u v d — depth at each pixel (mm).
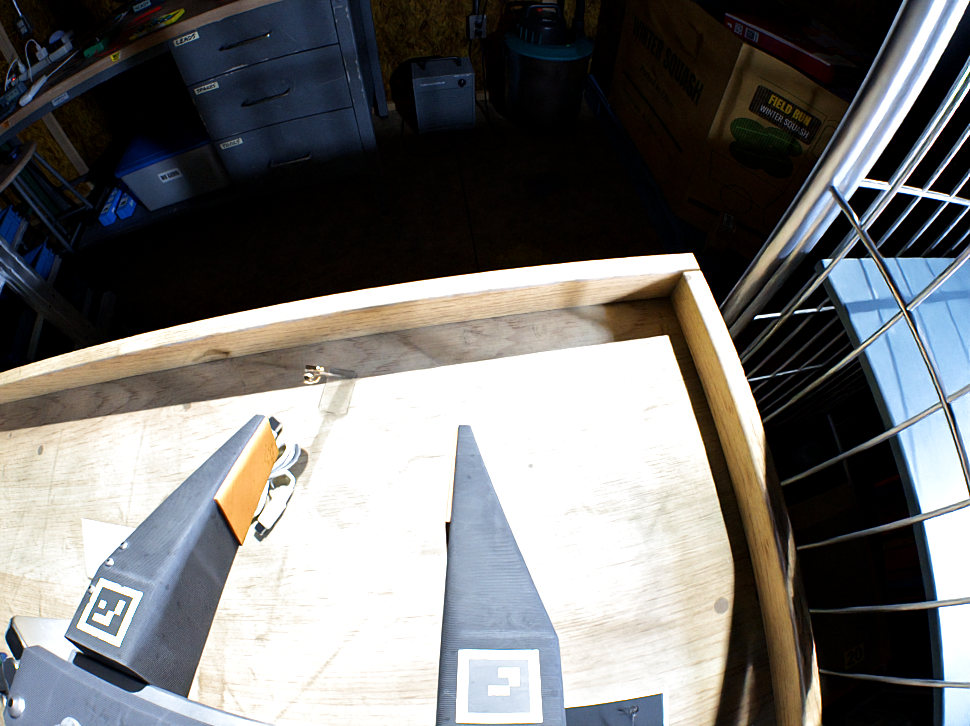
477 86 1861
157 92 1432
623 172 1687
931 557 186
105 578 74
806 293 284
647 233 1542
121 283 1468
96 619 64
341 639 265
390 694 249
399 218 1561
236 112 1043
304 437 328
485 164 1690
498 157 1711
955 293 284
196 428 329
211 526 102
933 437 223
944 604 150
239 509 117
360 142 1260
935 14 101
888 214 1087
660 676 253
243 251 1510
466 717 63
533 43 1401
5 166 956
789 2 1262
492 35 1623
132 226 1317
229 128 1083
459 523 105
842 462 944
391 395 344
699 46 979
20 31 777
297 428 331
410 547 295
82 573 264
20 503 283
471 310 357
